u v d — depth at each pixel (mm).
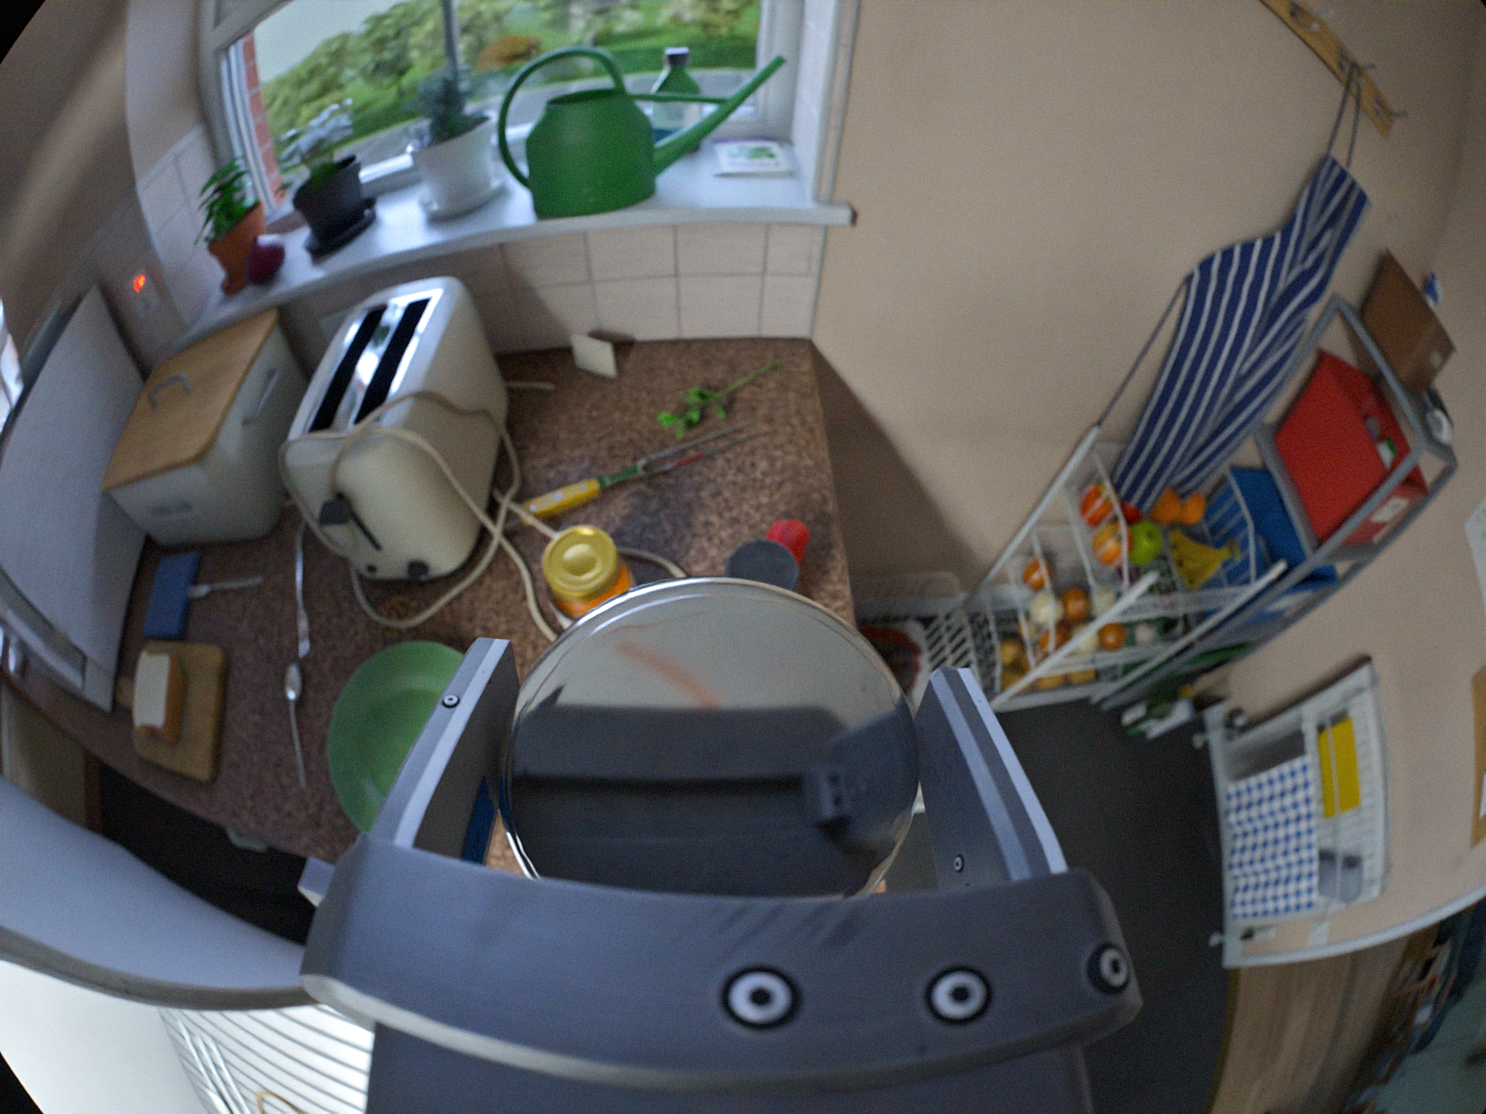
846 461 992
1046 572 1161
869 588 1428
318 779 435
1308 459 731
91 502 361
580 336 653
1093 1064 925
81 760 764
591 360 676
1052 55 370
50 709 311
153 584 490
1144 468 884
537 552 572
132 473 374
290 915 985
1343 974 786
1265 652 1199
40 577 216
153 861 862
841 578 579
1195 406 728
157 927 173
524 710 102
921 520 1173
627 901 56
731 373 701
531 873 101
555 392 675
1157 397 793
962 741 103
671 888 105
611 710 104
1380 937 379
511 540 577
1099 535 911
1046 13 321
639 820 105
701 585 109
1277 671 1139
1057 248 610
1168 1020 958
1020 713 1448
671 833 106
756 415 670
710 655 108
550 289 630
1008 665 1383
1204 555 911
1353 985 707
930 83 429
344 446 382
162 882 337
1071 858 1255
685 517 601
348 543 470
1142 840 1267
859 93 446
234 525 516
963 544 1272
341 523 397
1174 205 513
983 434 944
